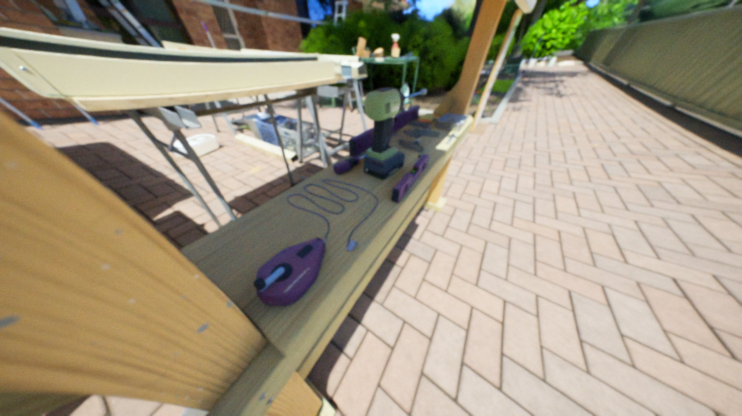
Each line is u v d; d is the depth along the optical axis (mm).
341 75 1231
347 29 4515
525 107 3658
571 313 889
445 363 737
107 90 518
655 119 2807
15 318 111
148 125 2770
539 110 3468
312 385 657
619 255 1132
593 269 1059
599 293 963
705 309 943
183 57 671
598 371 753
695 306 951
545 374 734
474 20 5316
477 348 775
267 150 2090
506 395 689
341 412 650
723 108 2549
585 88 4651
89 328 131
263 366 258
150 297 146
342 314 717
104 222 117
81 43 541
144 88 556
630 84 4542
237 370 249
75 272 117
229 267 340
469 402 668
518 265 1061
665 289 998
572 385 719
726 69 2833
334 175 585
